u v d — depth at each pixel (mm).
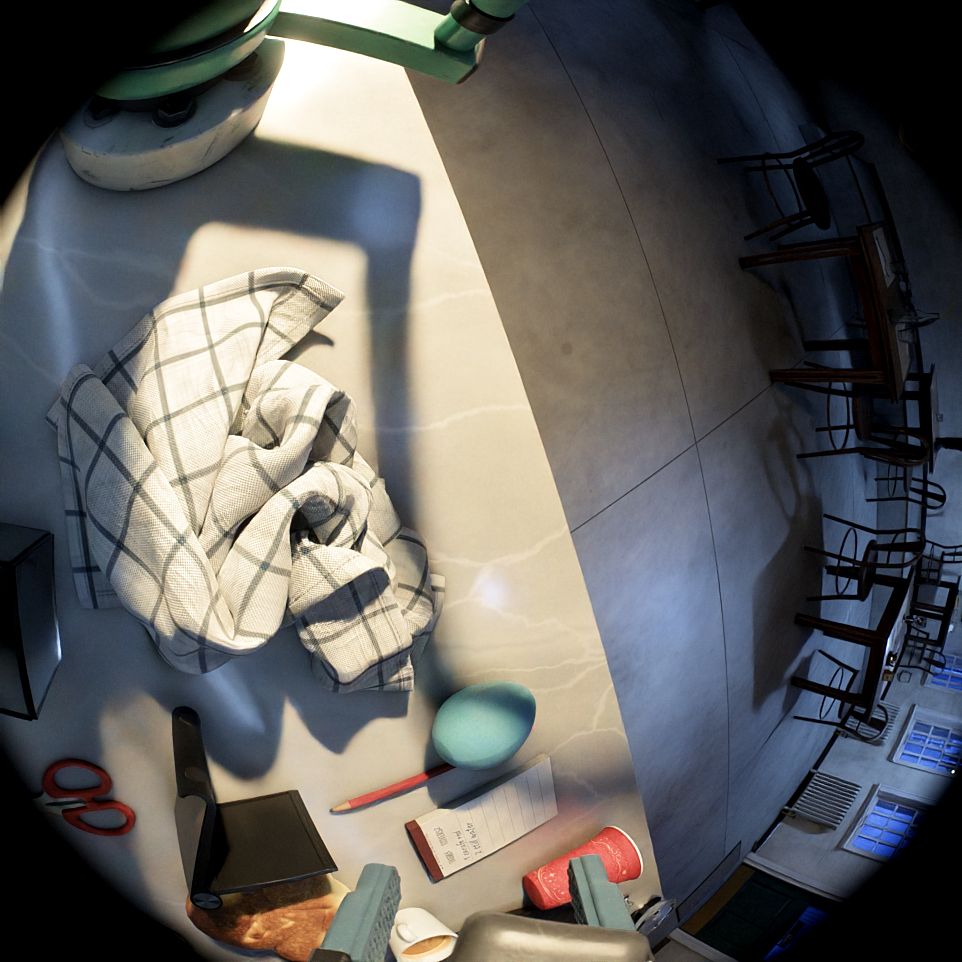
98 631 211
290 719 278
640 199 1695
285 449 203
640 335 1724
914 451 1942
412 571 284
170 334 213
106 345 205
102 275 196
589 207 1558
